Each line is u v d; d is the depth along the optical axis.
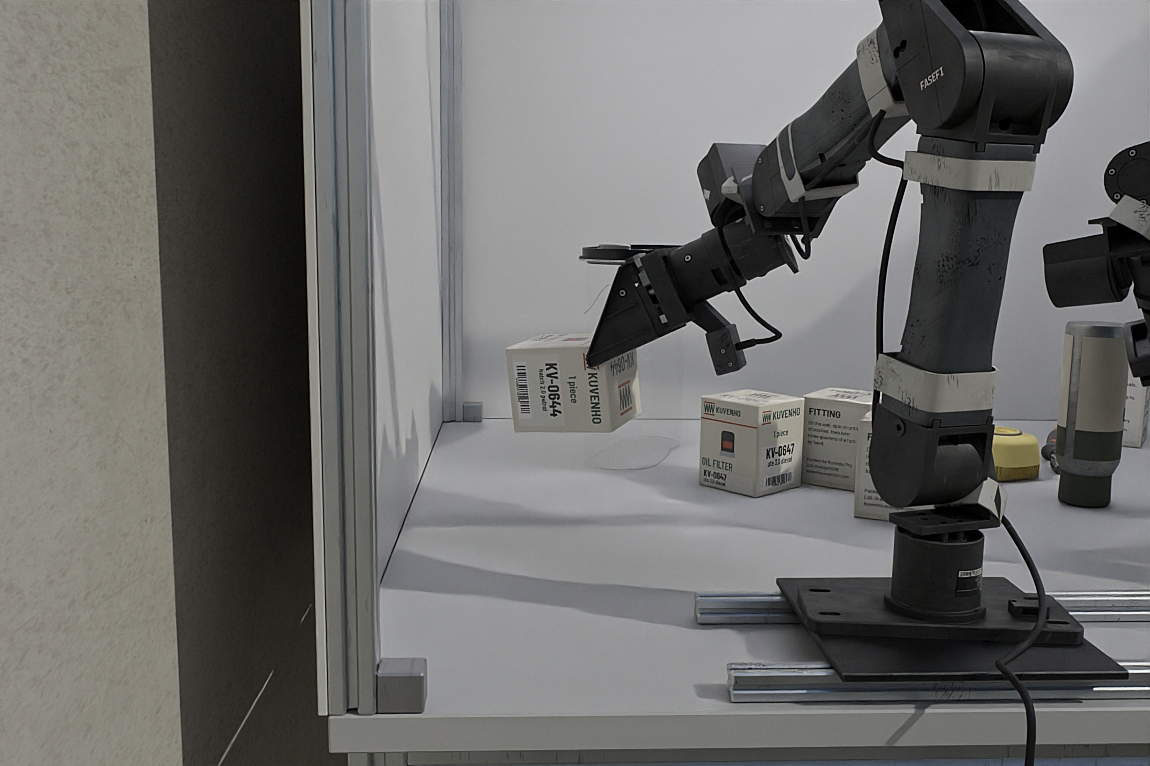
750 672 0.712
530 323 1.667
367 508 0.669
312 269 0.646
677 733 0.701
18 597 0.510
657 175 1.642
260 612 0.940
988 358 0.753
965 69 0.676
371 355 0.663
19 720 0.512
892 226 0.761
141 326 0.661
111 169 0.614
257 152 0.918
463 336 1.666
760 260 0.996
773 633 0.834
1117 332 1.166
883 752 0.721
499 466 1.371
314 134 0.635
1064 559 1.023
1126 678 0.707
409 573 0.962
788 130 0.899
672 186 1.646
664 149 1.637
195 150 0.758
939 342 0.740
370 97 0.654
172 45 0.711
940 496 0.772
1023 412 1.725
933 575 0.760
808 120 0.875
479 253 1.648
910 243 1.676
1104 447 1.184
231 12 0.841
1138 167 1.008
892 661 0.718
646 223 1.652
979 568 0.767
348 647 0.689
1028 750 0.652
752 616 0.849
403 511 1.120
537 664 0.771
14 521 0.506
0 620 0.494
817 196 0.911
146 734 0.675
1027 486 1.300
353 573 0.682
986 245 0.725
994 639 0.754
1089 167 1.670
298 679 1.085
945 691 0.718
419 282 1.280
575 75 1.614
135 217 0.650
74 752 0.572
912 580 0.769
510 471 1.345
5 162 0.495
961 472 0.766
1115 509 1.202
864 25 1.623
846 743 0.708
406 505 1.149
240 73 0.866
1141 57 1.649
